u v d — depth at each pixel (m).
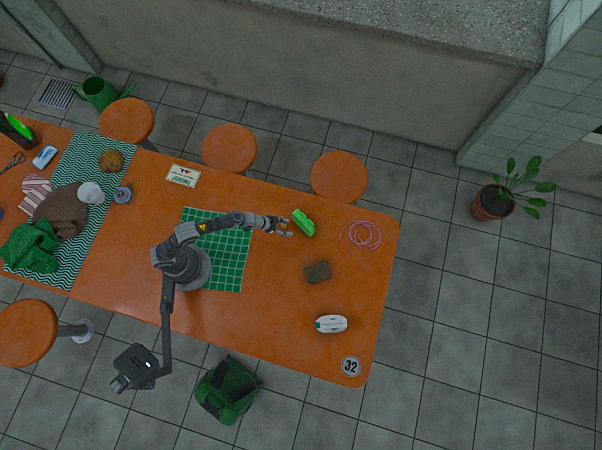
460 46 1.439
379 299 1.290
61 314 2.024
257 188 1.427
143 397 1.889
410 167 2.258
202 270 1.284
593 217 2.141
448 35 1.452
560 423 1.820
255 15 1.702
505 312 1.986
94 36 2.246
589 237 2.105
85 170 1.462
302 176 2.253
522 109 1.640
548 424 1.820
